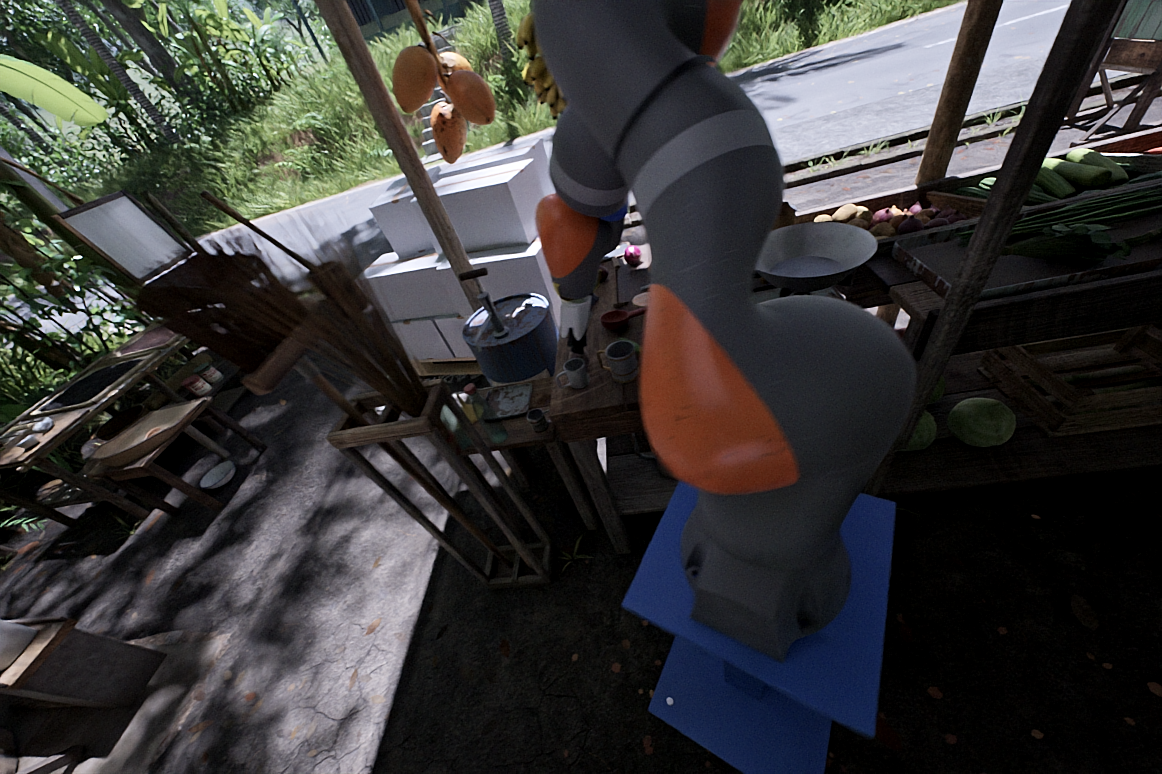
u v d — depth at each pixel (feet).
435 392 3.131
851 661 1.666
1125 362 4.428
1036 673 3.379
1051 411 3.994
